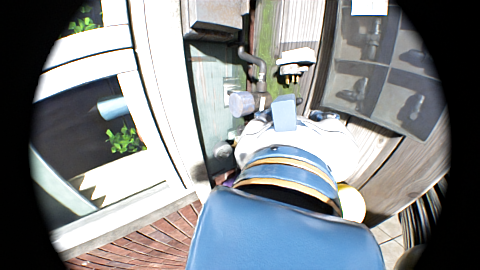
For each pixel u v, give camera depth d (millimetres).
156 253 557
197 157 376
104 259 309
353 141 64
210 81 297
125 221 386
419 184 100
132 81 224
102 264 310
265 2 214
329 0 121
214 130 391
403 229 191
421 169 96
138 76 228
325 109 227
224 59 286
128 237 365
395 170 137
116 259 363
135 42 189
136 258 464
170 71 211
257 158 58
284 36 228
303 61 191
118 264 382
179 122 283
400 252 454
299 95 266
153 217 449
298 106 280
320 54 188
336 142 63
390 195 148
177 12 154
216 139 416
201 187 464
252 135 99
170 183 454
